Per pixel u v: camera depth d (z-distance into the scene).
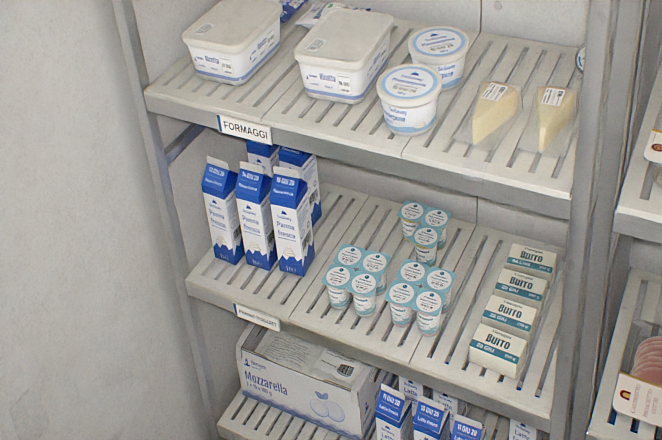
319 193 1.983
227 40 1.567
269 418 2.136
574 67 1.532
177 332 2.003
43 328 1.574
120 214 1.726
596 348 1.360
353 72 1.459
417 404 2.005
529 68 1.546
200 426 2.183
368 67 1.494
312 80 1.512
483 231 1.913
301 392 2.063
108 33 1.597
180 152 1.798
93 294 1.691
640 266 1.805
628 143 1.675
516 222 1.920
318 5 1.800
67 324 1.634
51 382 1.621
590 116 1.157
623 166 1.641
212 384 2.091
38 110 1.466
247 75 1.603
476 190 1.328
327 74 1.487
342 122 1.462
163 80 1.654
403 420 1.868
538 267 1.738
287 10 1.797
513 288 1.697
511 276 1.725
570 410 2.062
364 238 1.936
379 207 2.023
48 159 1.509
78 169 1.586
